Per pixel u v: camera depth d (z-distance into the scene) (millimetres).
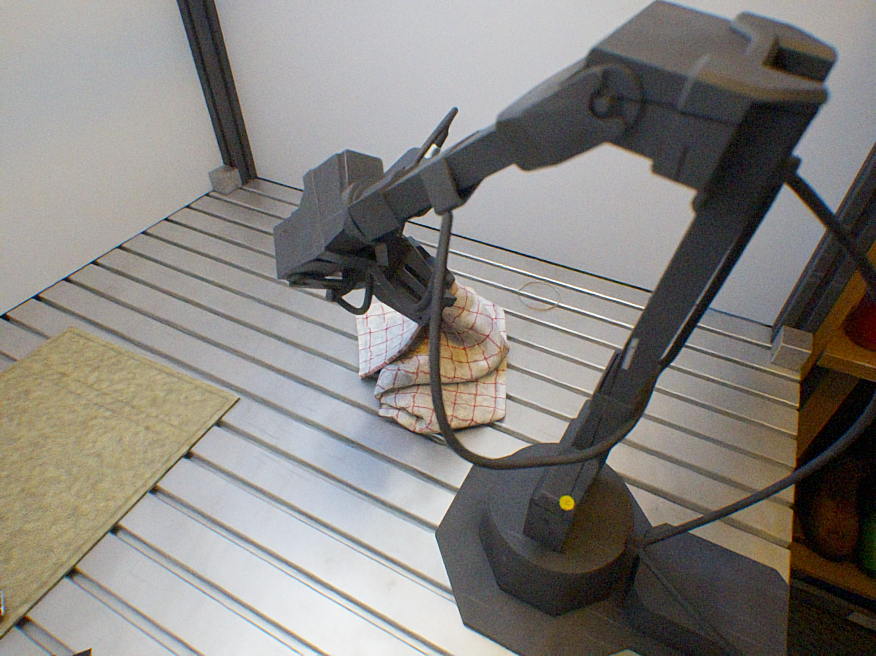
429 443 615
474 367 667
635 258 797
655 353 304
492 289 818
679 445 616
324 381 682
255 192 1031
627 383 327
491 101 753
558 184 782
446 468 592
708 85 189
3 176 715
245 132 1003
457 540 523
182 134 933
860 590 1169
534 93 245
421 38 744
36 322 757
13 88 694
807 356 680
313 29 813
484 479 572
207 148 988
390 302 530
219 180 1002
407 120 833
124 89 820
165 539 531
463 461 598
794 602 1292
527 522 436
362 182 376
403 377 631
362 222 360
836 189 626
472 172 295
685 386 680
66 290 809
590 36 647
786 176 255
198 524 543
